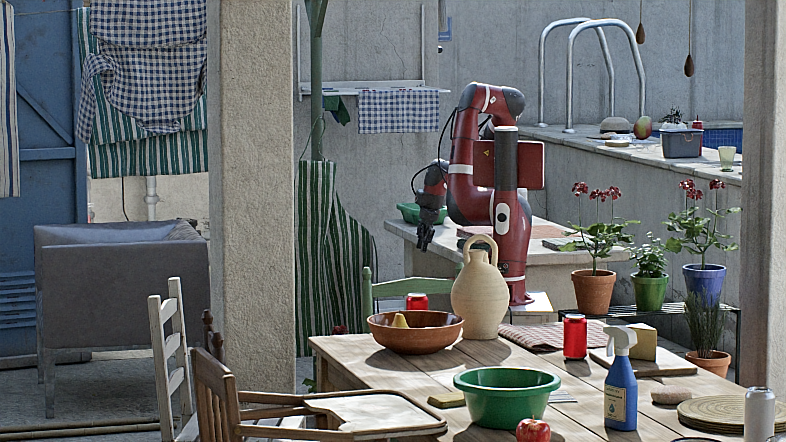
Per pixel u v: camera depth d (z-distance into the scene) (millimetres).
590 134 10490
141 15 6852
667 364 4865
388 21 8765
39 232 7961
